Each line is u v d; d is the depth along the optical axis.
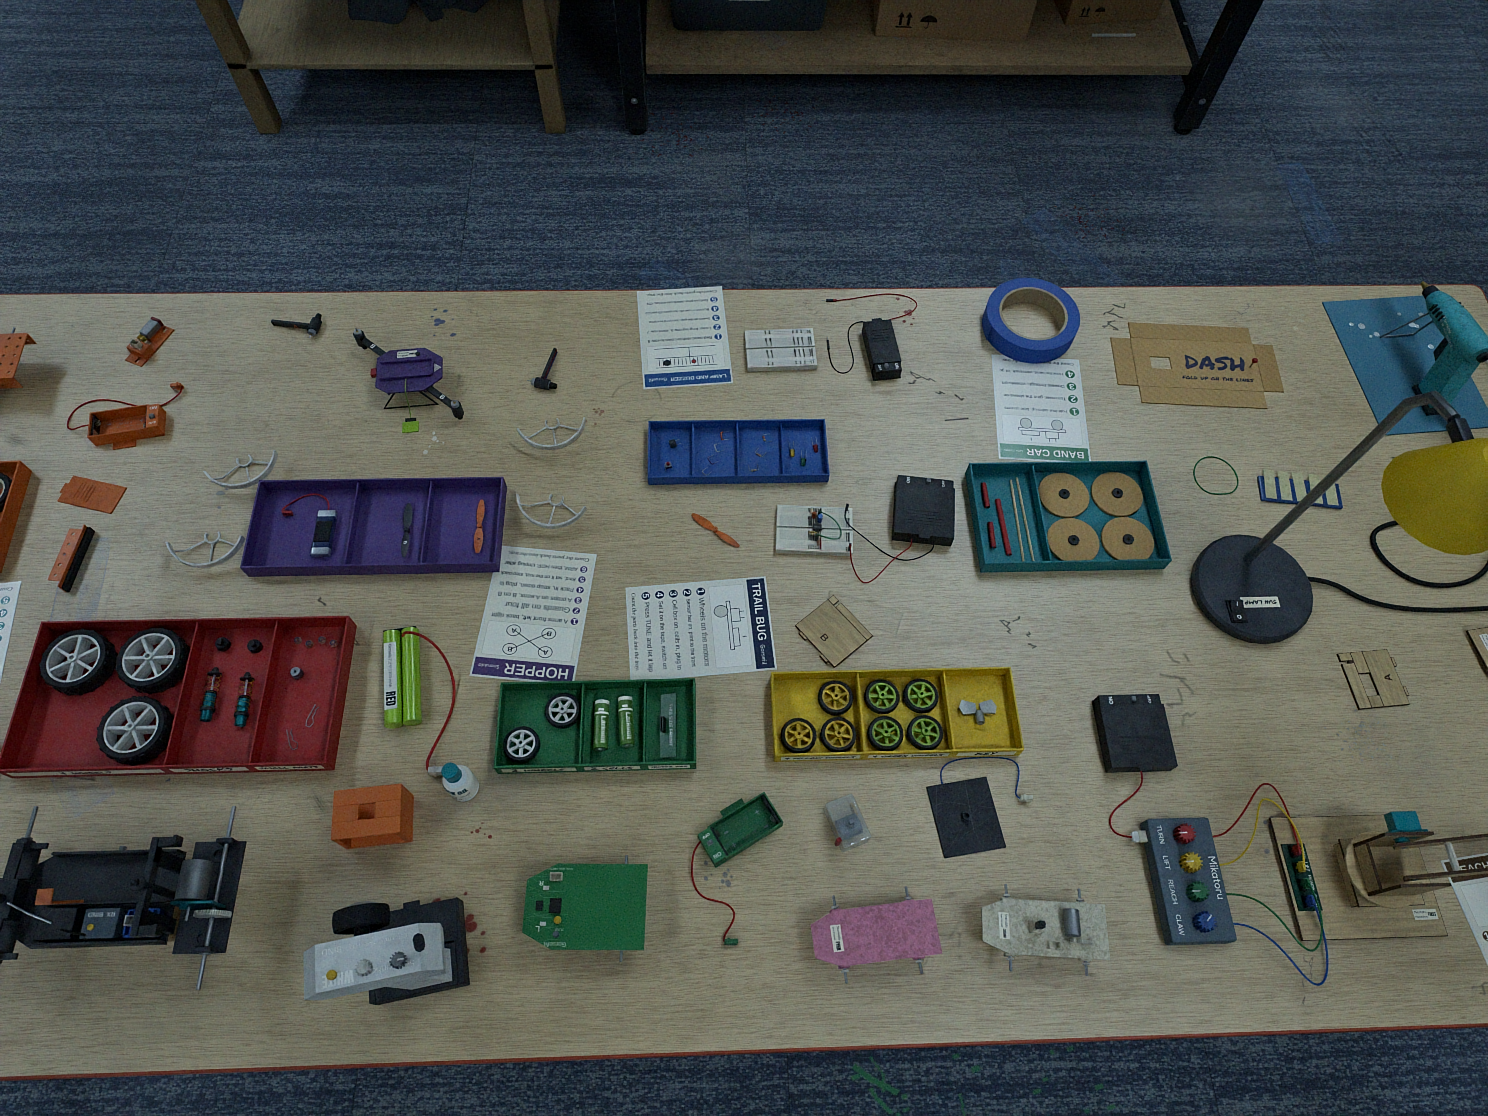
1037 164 2.305
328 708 0.993
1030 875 0.942
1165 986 0.901
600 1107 1.423
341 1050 0.860
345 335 1.206
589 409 1.167
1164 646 1.051
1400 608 1.073
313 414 1.154
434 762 0.975
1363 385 1.211
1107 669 1.038
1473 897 0.943
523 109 2.341
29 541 1.071
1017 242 2.194
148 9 2.465
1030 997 0.894
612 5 2.520
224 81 2.356
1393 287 1.286
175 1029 0.864
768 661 1.031
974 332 1.234
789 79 2.413
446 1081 1.433
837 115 2.361
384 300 1.232
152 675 1.004
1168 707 1.021
